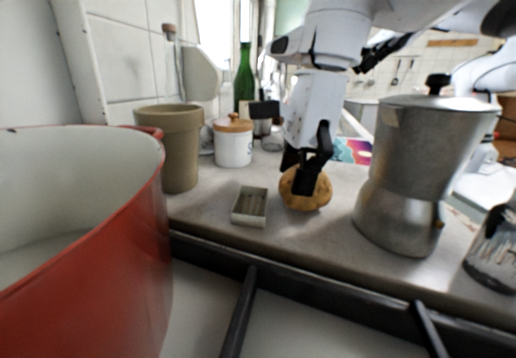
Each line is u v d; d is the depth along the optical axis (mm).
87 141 197
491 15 410
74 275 61
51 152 193
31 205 197
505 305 186
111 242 73
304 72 250
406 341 168
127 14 387
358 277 220
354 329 175
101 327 74
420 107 188
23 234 198
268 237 259
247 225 276
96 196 215
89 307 68
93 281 67
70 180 205
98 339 73
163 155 124
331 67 275
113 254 74
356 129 824
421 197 212
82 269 63
